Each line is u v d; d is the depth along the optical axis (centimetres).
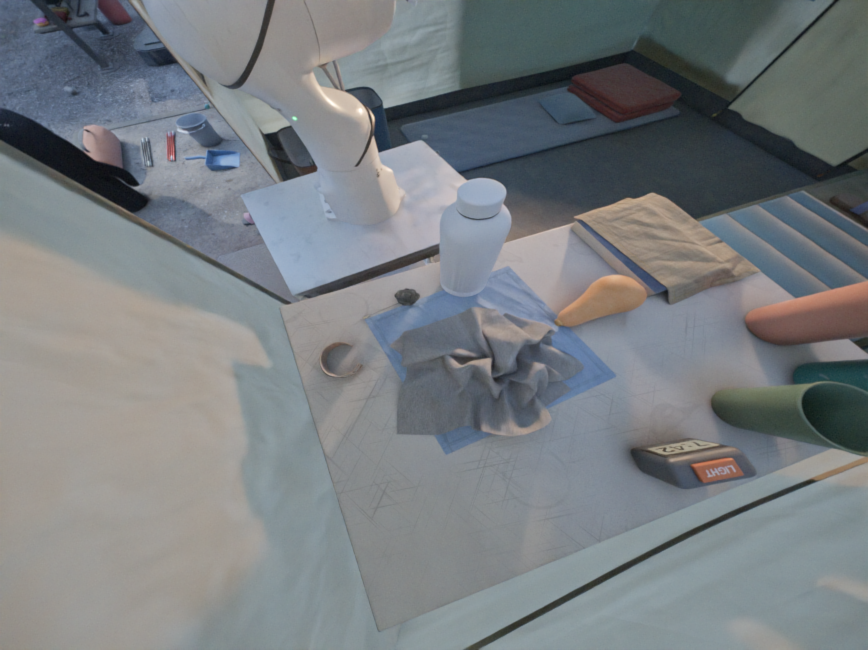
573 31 180.9
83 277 26.0
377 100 163.7
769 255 86.5
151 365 28.8
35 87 251.4
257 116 173.2
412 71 174.1
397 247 54.3
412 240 54.9
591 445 32.1
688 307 39.0
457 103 206.7
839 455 47.9
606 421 33.1
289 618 28.6
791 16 141.2
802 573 28.9
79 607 16.5
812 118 150.4
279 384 49.6
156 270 35.1
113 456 21.8
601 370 35.7
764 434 31.8
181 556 23.0
